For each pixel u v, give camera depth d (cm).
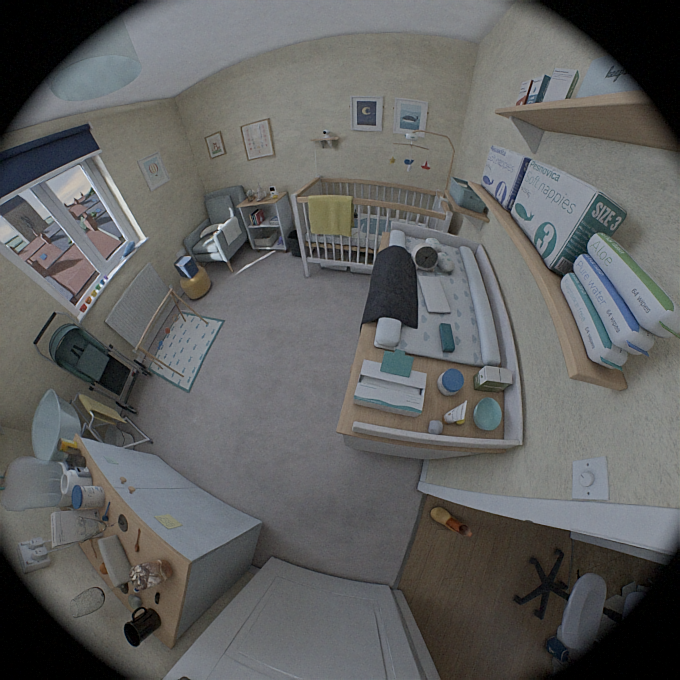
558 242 22.5
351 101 94.1
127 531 31.2
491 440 42.2
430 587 67.9
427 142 114.3
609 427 15.2
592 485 13.9
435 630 44.1
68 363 71.8
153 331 183.8
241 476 120.3
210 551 44.5
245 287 214.8
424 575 74.9
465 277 81.5
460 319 69.5
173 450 125.4
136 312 148.9
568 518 15.1
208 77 64.0
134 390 152.3
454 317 70.0
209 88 74.3
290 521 104.4
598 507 10.6
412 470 120.9
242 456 128.3
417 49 43.6
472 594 56.7
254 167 166.2
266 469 124.2
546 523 19.5
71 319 73.4
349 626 35.9
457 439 43.7
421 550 87.3
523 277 55.2
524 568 56.8
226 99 88.7
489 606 46.4
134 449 119.8
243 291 211.7
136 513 38.6
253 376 161.1
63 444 36.6
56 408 59.3
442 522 93.4
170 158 117.9
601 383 15.4
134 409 141.3
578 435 22.5
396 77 67.8
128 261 127.5
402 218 194.9
